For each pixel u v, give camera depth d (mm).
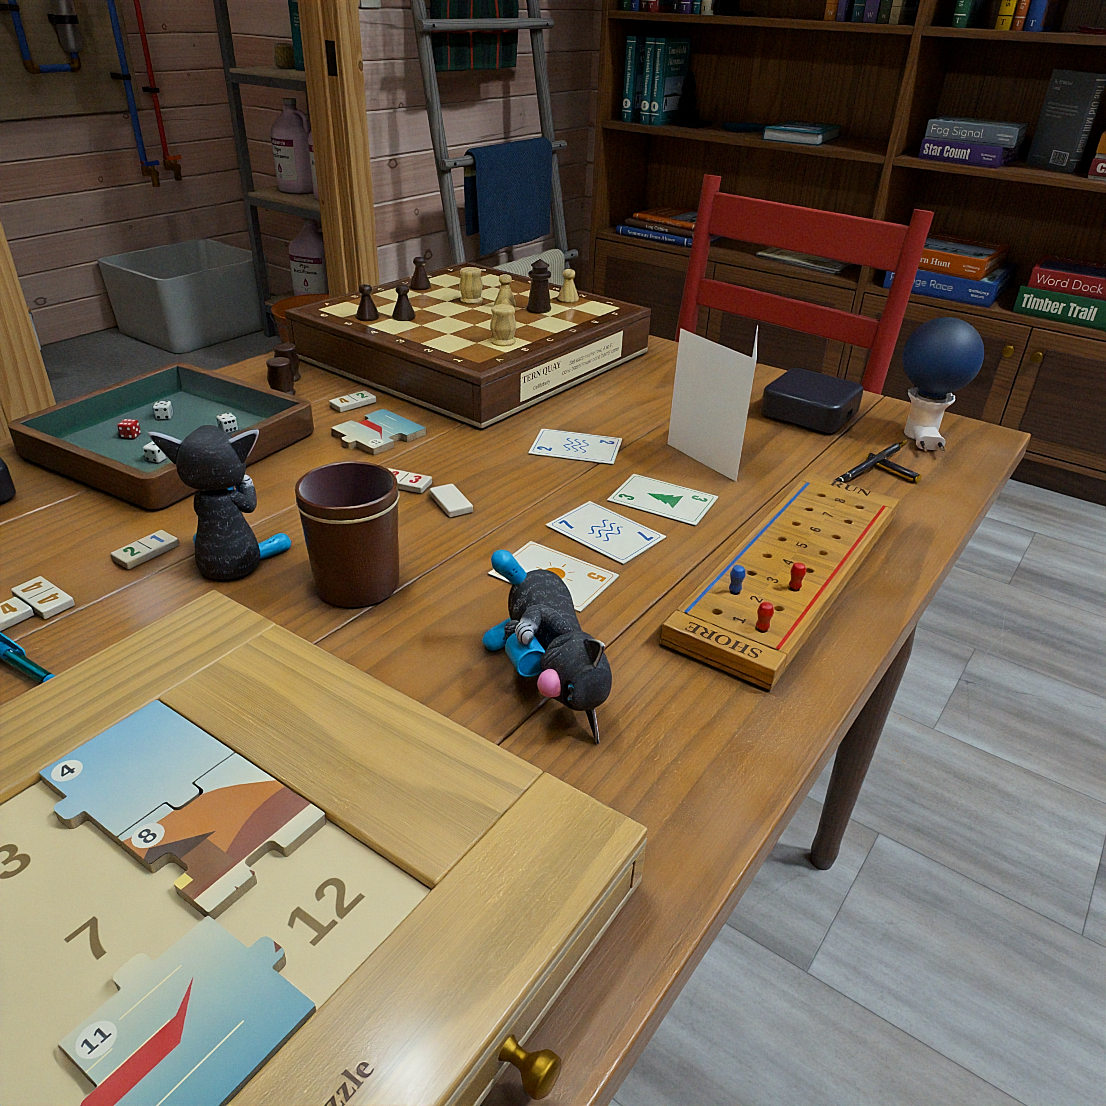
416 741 492
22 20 2750
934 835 1431
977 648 1851
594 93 3101
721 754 557
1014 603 1995
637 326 1124
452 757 483
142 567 711
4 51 2740
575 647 543
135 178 3222
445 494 812
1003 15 2085
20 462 856
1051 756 1590
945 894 1337
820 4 2550
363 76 2298
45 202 3004
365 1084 338
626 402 1029
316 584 676
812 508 785
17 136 2866
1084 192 2367
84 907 406
